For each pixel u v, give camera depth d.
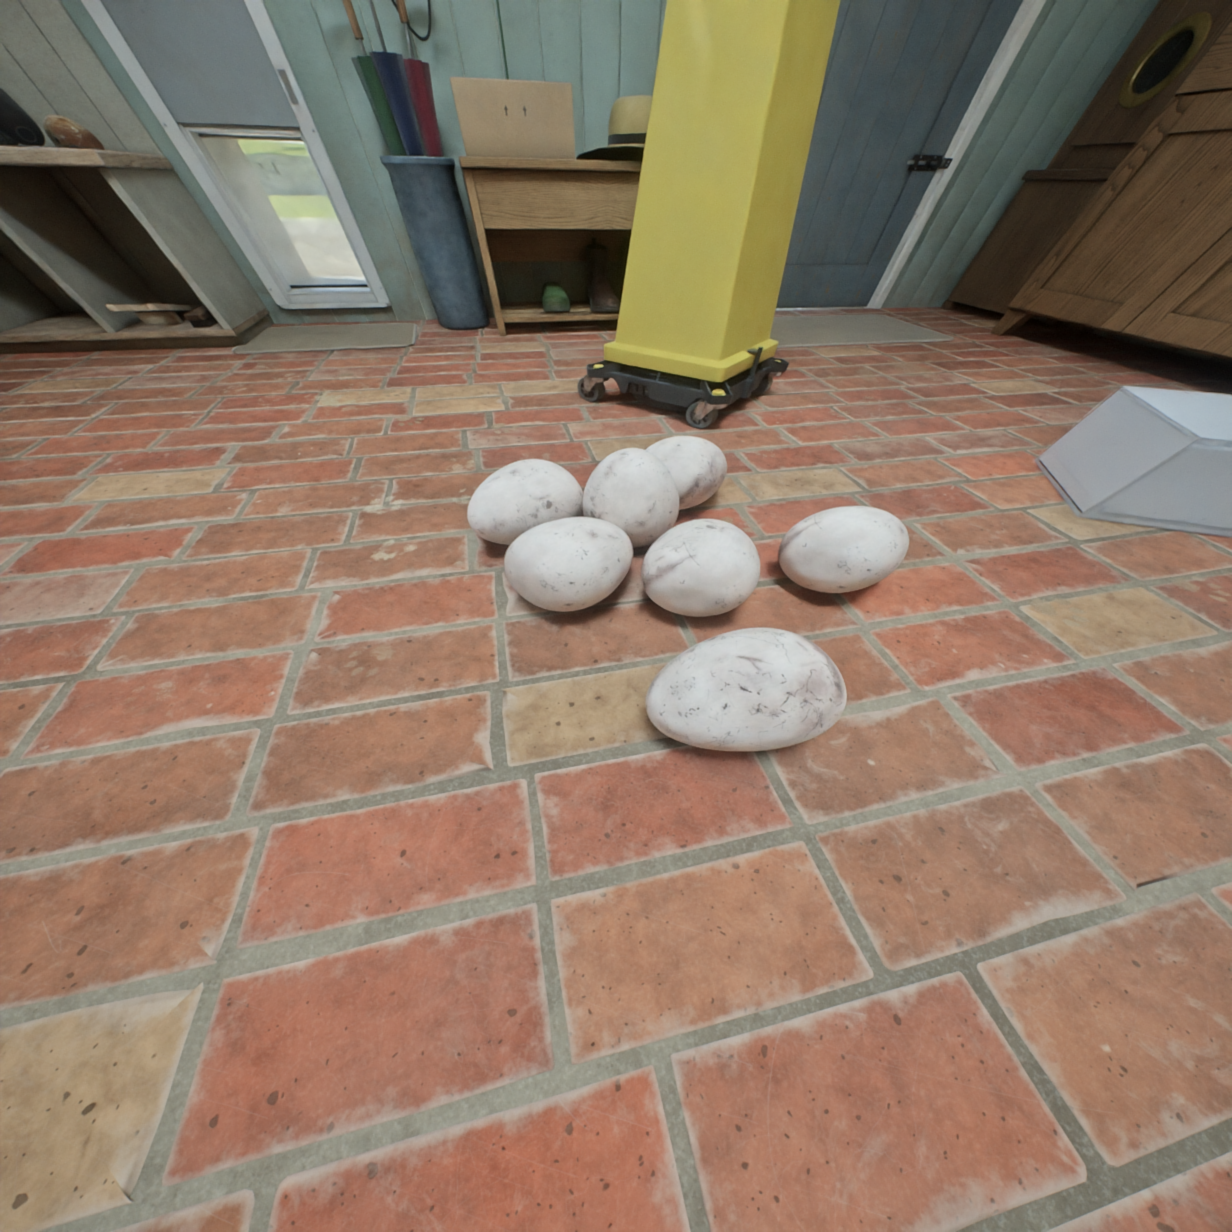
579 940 0.289
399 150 1.114
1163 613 0.525
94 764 0.370
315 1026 0.258
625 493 0.484
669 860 0.326
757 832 0.340
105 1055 0.248
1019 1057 0.254
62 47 0.937
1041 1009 0.268
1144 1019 0.266
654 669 0.452
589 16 1.042
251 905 0.300
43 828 0.333
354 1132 0.230
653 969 0.279
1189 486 0.591
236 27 0.956
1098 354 1.380
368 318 1.527
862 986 0.276
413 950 0.284
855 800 0.358
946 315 1.781
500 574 0.560
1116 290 1.219
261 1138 0.227
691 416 0.893
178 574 0.547
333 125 1.118
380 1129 0.231
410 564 0.568
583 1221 0.211
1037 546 0.624
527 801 0.354
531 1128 0.231
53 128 0.964
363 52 0.979
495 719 0.408
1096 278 1.253
